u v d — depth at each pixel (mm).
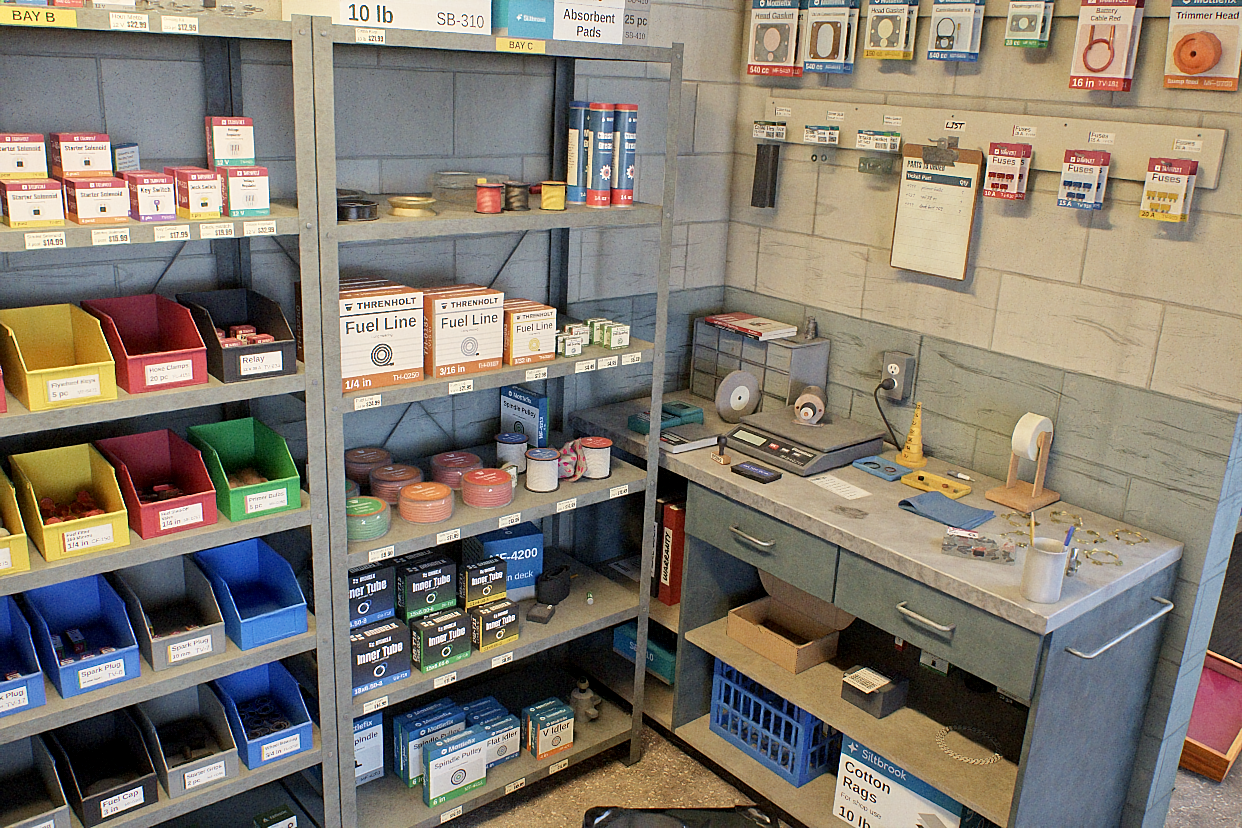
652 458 2733
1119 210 2397
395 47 2458
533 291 2914
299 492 2138
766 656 2809
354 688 2367
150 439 2169
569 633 2710
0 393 1746
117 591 2204
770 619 3002
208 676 2094
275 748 2255
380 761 2693
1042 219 2541
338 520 2189
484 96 2660
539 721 2785
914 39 2726
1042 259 2557
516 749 2807
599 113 2408
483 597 2610
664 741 3118
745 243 3287
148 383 1899
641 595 2843
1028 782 2177
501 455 2712
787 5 2905
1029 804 2213
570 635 2715
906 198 2747
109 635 2172
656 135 3049
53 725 1919
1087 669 2221
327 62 1925
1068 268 2511
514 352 2410
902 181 2748
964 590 2161
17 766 2149
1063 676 2148
